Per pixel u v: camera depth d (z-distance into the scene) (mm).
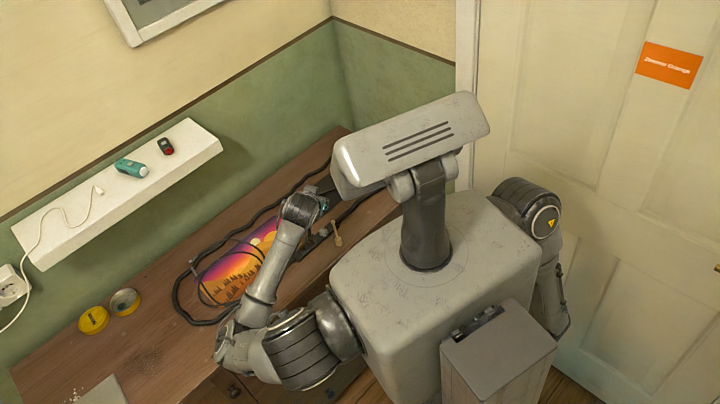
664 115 967
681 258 1151
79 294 1374
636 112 1007
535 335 653
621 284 1364
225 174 1552
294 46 1513
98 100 1166
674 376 1430
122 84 1189
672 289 1245
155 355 1272
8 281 1165
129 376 1243
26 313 1287
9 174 1102
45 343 1344
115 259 1406
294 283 1362
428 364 730
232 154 1535
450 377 685
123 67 1172
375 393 1954
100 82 1150
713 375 1312
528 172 1349
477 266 696
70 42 1067
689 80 891
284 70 1528
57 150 1152
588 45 997
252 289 1019
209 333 1293
